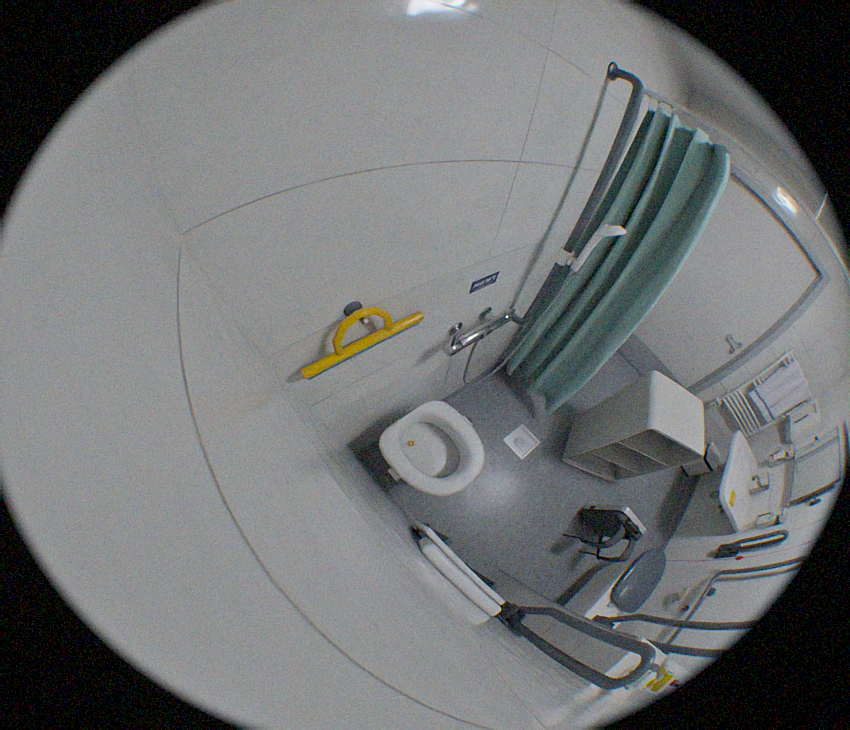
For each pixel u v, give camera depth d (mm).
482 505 1428
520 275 891
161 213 138
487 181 424
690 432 839
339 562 135
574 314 1137
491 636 234
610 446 1358
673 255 601
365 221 362
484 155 362
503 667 114
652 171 521
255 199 232
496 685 66
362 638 67
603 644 240
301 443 313
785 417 592
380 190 328
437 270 579
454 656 99
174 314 127
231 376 197
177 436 76
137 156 76
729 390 1178
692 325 1409
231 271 284
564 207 672
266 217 260
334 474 379
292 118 172
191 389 112
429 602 209
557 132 375
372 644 66
